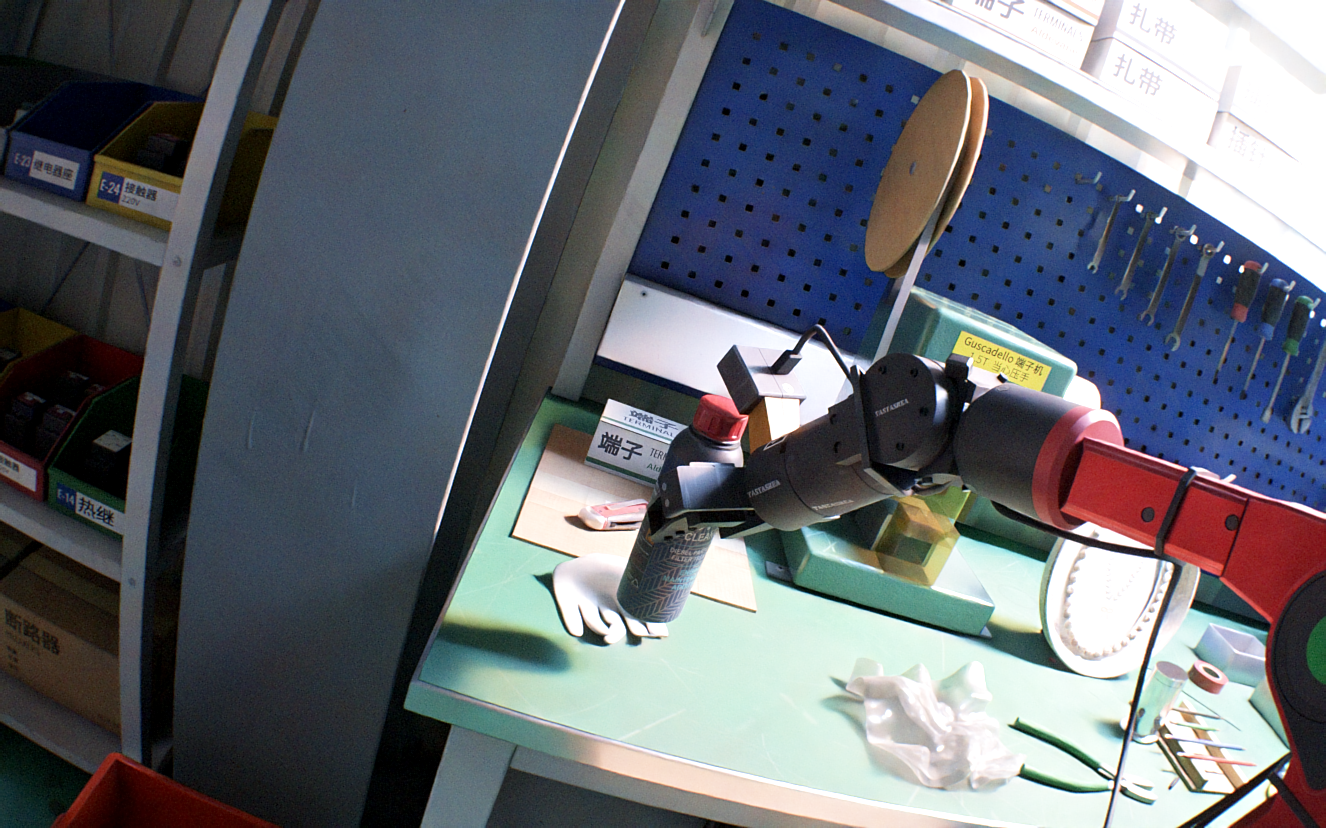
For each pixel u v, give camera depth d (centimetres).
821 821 65.4
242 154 92.7
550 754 58.5
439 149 73.3
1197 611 135.6
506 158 73.7
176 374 87.2
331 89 71.2
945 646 90.7
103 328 125.7
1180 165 109.8
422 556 85.1
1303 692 22.9
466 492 130.0
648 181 115.5
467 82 71.5
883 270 95.8
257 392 79.6
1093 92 91.2
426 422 80.9
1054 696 87.2
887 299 99.7
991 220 118.6
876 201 107.4
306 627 87.7
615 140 120.1
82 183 83.0
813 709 70.7
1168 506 31.3
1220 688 101.3
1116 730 83.5
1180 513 31.0
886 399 43.6
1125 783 71.4
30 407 99.0
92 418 102.4
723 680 70.6
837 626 87.0
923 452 41.8
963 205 117.9
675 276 120.5
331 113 71.9
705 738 62.1
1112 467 34.1
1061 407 37.4
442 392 80.0
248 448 81.4
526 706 58.5
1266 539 27.1
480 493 136.0
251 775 94.5
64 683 109.0
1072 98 104.0
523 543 80.7
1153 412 127.9
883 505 97.0
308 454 81.6
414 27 69.8
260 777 94.6
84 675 108.3
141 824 83.3
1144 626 97.0
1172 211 118.0
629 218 116.9
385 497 83.1
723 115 113.8
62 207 79.6
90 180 84.1
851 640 85.1
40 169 82.0
